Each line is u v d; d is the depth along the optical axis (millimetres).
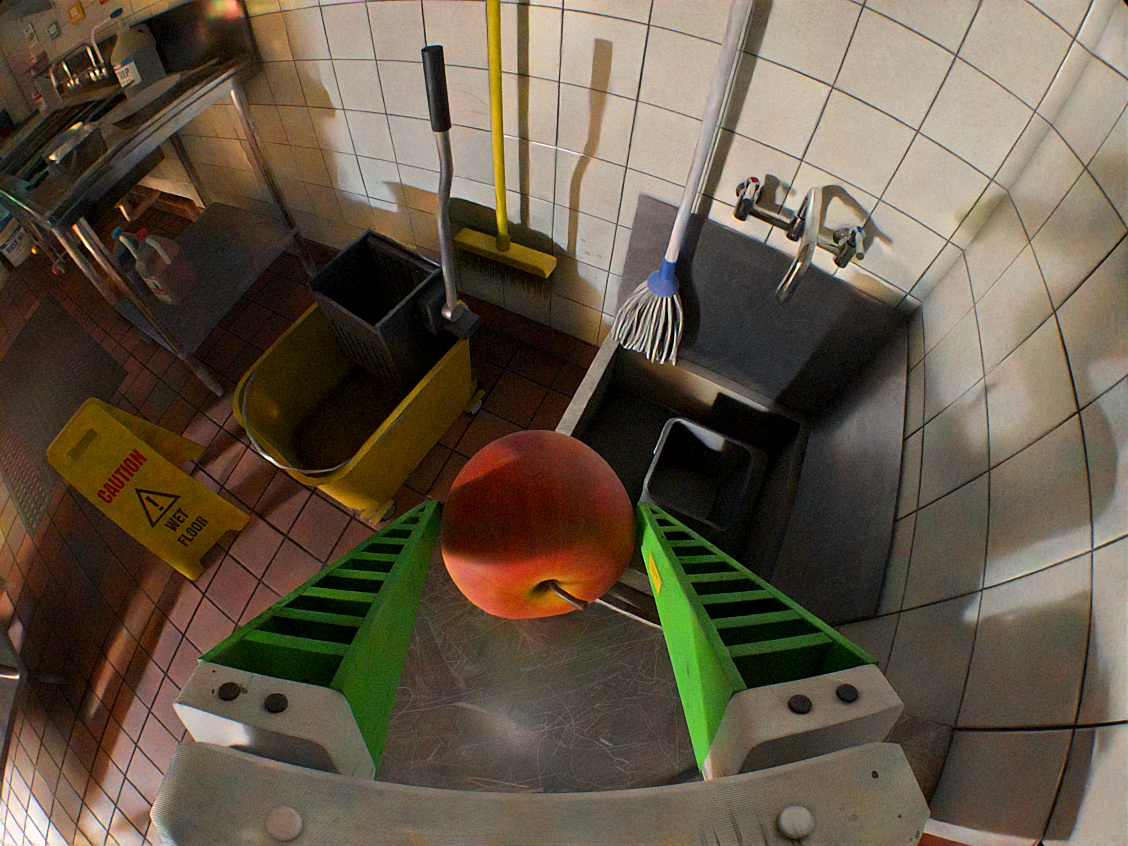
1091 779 118
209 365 1497
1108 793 95
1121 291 236
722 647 86
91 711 880
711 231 894
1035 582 289
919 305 766
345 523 1276
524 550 134
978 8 293
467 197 1117
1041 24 239
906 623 477
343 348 1171
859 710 65
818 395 1126
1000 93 373
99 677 945
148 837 723
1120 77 167
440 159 658
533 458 147
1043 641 246
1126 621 160
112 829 689
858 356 957
